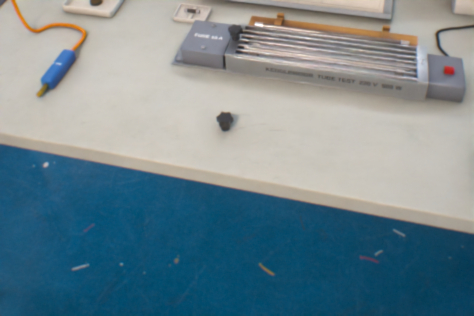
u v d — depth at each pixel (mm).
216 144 982
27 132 1016
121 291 1627
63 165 2010
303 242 1741
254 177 923
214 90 1095
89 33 1256
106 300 1607
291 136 993
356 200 887
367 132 997
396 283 1627
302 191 906
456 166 931
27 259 1716
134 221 1816
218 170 936
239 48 1150
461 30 1233
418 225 1780
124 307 1589
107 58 1183
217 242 1748
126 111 1054
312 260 1691
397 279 1637
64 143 993
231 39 1148
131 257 1713
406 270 1659
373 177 917
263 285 1632
